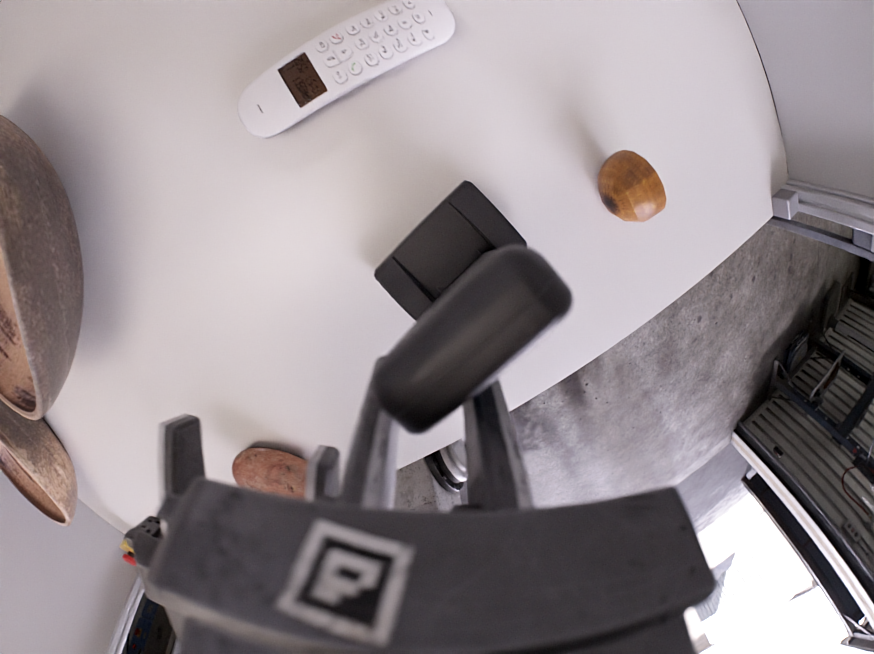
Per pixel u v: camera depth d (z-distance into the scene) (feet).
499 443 0.229
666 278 0.840
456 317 0.208
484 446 0.230
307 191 0.656
